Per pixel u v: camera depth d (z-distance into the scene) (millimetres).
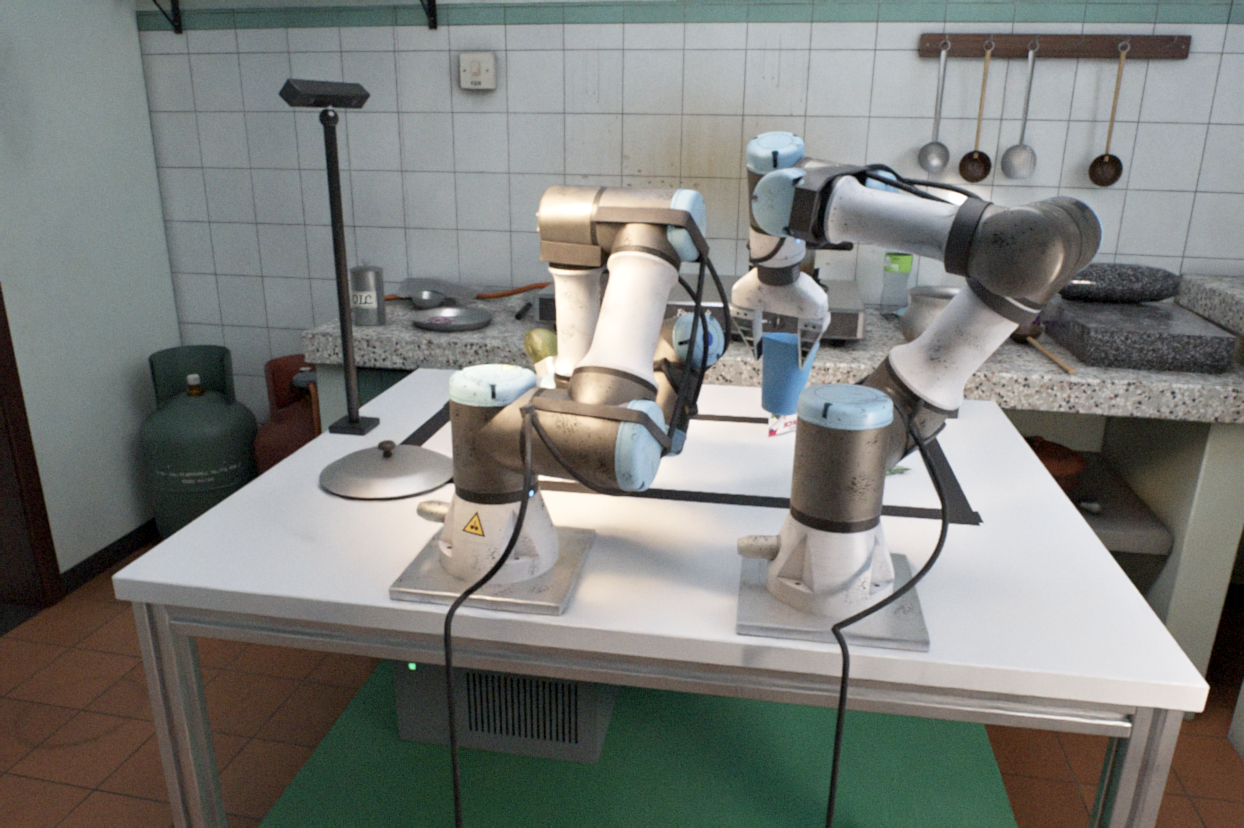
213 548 1020
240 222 2534
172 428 2368
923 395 897
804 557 882
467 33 2254
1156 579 1879
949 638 858
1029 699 829
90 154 2292
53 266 2203
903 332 1830
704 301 1873
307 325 2592
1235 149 2006
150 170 2511
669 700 1550
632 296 901
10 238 2073
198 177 2516
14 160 2067
